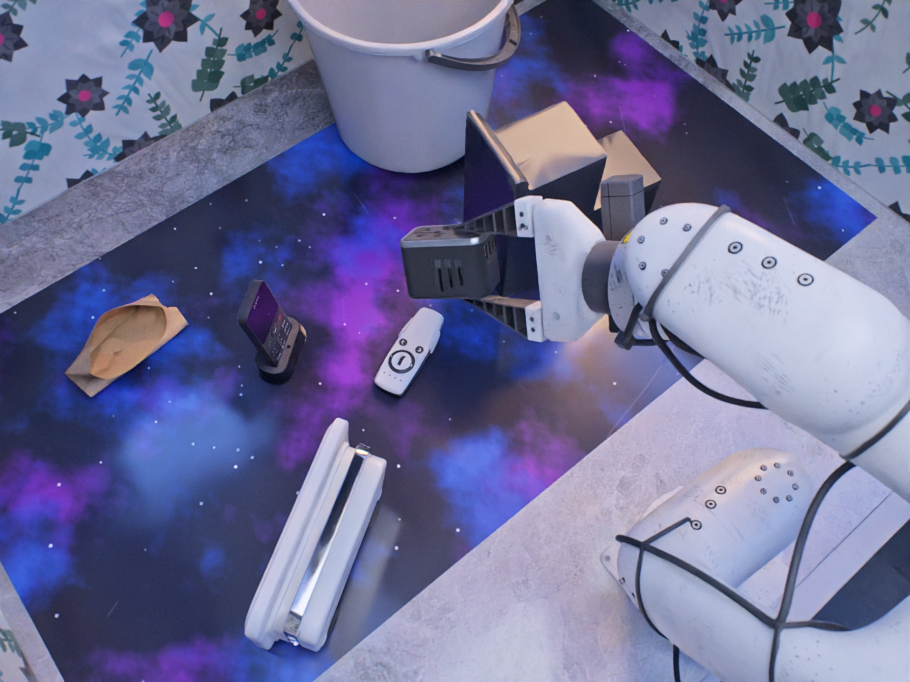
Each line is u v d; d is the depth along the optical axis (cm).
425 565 83.5
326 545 70.0
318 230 104.0
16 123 95.4
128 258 101.9
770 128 112.4
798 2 98.6
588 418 91.4
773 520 57.7
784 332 40.0
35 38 89.7
